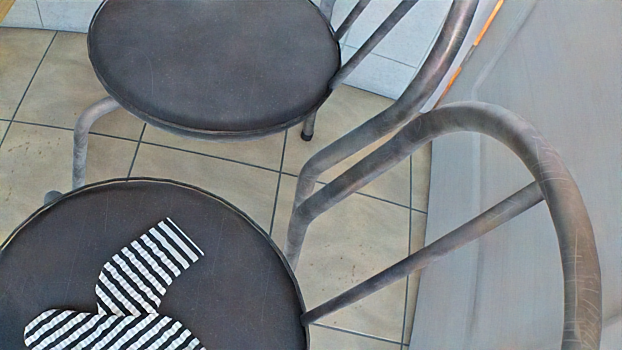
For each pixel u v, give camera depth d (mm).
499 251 708
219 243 565
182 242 559
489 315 693
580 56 494
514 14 725
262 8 686
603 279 415
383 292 1048
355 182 510
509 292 646
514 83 728
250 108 628
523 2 681
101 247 560
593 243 197
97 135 1169
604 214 429
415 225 1101
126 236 565
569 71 529
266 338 532
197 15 677
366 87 1217
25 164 1145
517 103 711
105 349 515
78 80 1225
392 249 1081
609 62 418
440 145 1101
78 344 521
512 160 712
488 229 293
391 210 1112
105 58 658
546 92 604
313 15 692
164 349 519
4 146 1162
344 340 1015
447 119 356
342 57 1145
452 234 324
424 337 933
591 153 469
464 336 764
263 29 670
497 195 753
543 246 571
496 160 778
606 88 430
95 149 1156
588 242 197
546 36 601
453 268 879
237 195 1119
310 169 621
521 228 647
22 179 1132
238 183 1128
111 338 516
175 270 547
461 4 353
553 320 511
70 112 1192
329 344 1013
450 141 1035
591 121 470
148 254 553
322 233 1091
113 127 1176
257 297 546
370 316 1031
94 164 1143
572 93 522
